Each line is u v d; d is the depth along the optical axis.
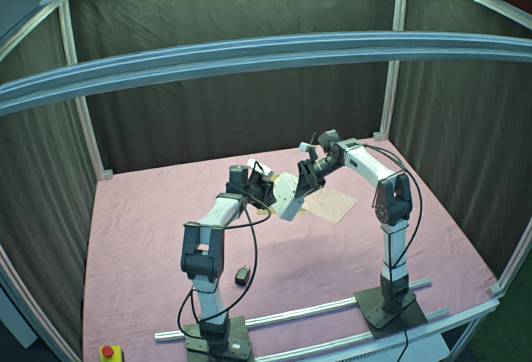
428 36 0.608
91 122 1.726
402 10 1.703
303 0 1.629
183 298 1.335
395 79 1.917
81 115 1.641
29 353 1.816
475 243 1.498
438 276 1.389
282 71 1.817
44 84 0.497
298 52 0.580
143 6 1.480
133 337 1.194
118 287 1.361
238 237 1.575
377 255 1.488
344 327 1.239
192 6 1.536
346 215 1.669
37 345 1.879
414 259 1.463
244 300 1.334
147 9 1.493
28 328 1.782
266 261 1.475
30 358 1.789
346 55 0.590
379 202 1.095
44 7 1.059
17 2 1.543
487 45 0.632
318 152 2.043
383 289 1.204
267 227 1.619
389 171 1.110
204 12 1.565
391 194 1.067
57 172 1.294
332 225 1.623
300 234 1.586
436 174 1.733
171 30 1.573
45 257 1.050
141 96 1.715
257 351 1.173
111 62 0.521
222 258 0.950
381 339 1.195
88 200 1.667
